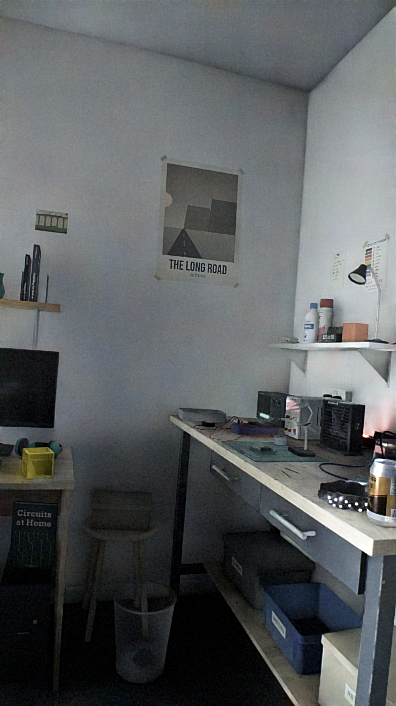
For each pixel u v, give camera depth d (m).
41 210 2.032
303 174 2.400
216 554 2.296
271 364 2.364
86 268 2.093
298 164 2.391
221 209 2.271
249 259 2.320
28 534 1.657
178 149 2.206
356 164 1.950
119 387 2.145
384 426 1.669
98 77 2.092
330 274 2.088
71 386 2.083
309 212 2.318
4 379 1.828
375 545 0.757
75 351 2.085
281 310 2.376
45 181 2.035
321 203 2.210
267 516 1.244
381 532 0.793
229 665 1.727
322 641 1.295
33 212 2.023
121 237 2.136
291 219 2.384
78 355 2.089
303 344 1.949
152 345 2.186
